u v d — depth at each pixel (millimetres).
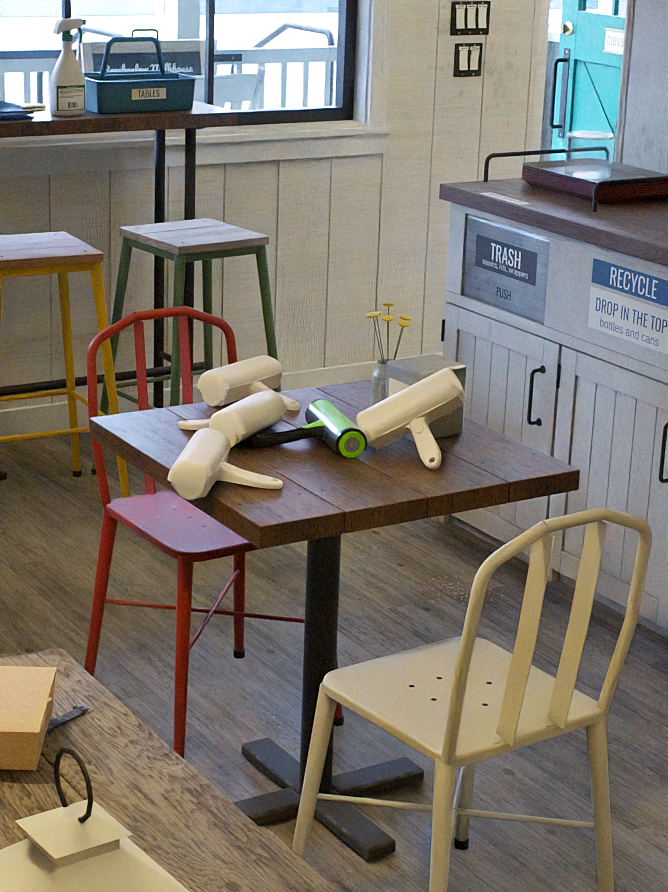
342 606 4551
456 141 6338
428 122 6254
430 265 6429
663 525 4322
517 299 4688
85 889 1488
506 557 2693
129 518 3794
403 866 3387
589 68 7640
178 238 5090
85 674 2386
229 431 3270
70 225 5656
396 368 3392
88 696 2324
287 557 4856
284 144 5962
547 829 3535
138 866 1519
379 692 3043
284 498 3065
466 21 6213
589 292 4429
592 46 7582
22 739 2107
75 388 5824
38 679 2211
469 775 3380
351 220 6200
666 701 4097
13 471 5445
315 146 6027
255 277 6062
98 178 5661
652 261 4182
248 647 4297
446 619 4496
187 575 3631
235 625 4202
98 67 7874
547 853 3449
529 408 4633
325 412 3369
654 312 4237
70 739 2211
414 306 6442
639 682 4187
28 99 8144
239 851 1976
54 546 4873
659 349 4240
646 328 4268
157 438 3353
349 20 6058
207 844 1988
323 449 3325
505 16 6300
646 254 4196
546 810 3606
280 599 4580
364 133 6094
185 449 3095
